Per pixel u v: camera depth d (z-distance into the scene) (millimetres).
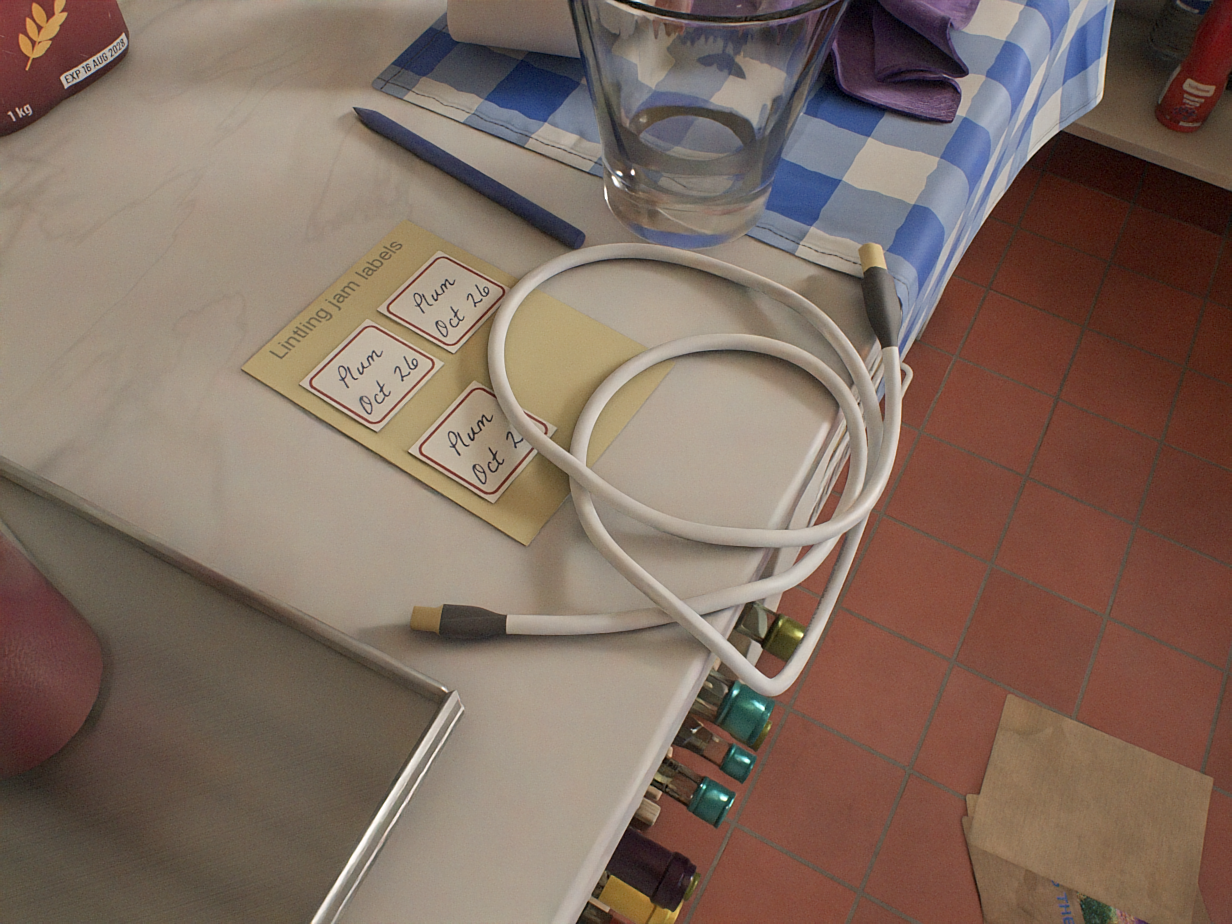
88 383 409
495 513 380
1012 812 1181
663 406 409
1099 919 1122
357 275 440
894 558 1356
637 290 440
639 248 445
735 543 371
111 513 358
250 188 468
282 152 481
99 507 359
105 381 409
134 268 441
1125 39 1730
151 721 331
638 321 431
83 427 398
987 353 1542
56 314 427
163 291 435
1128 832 1171
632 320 432
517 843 320
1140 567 1357
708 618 361
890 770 1208
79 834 312
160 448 393
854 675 1269
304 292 436
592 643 355
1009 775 1206
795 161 484
